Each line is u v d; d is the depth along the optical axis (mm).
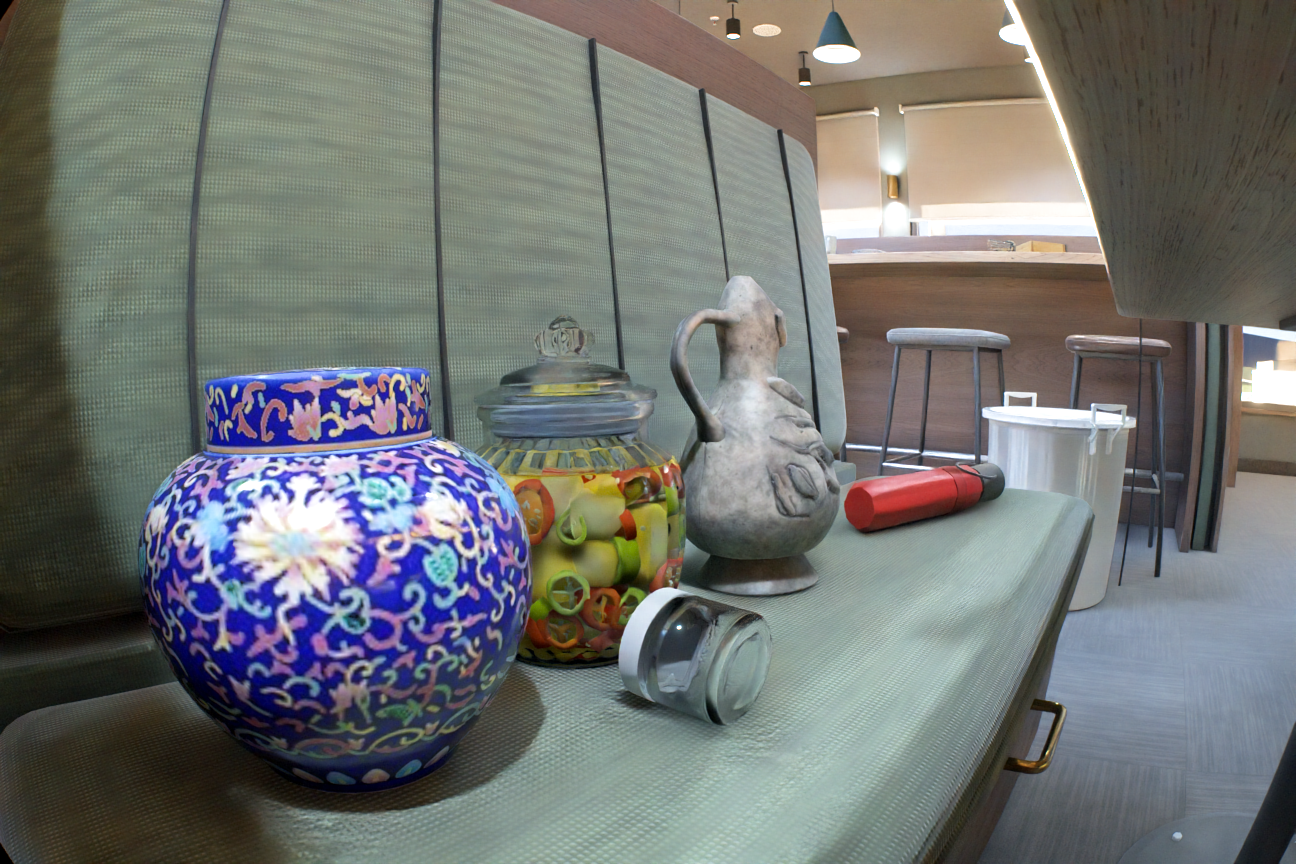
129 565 321
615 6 707
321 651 186
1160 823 701
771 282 912
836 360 1075
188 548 182
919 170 5068
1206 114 136
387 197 476
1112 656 1311
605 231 665
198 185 354
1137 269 421
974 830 527
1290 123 118
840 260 2760
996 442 1764
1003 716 337
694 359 769
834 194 5539
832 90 5444
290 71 405
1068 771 906
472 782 250
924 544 619
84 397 299
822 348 1028
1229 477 3176
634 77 730
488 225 553
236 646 179
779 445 470
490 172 556
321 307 435
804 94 1070
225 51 360
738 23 4029
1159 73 122
